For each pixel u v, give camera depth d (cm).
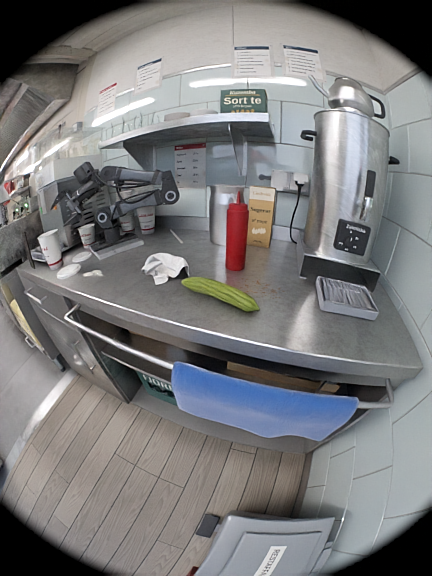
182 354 70.6
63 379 105.4
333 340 31.7
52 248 51.2
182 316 37.2
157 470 68.7
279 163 62.1
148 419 94.3
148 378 83.0
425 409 18.9
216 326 35.2
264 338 32.7
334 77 29.8
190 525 42.1
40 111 47.9
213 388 32.7
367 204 30.7
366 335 32.1
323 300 38.0
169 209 87.1
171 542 30.1
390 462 20.1
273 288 46.1
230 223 46.1
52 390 95.1
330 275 52.9
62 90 40.9
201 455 78.8
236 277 50.1
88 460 63.3
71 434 73.6
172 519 44.3
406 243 40.6
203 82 47.6
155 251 64.6
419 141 19.9
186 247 67.4
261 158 63.1
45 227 68.8
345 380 33.3
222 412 36.7
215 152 66.7
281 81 40.1
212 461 76.0
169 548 25.8
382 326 33.9
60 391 96.6
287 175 59.8
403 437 21.4
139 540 26.7
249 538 16.7
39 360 113.6
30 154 86.2
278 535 16.4
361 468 29.6
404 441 20.2
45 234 51.8
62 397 93.4
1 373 86.8
